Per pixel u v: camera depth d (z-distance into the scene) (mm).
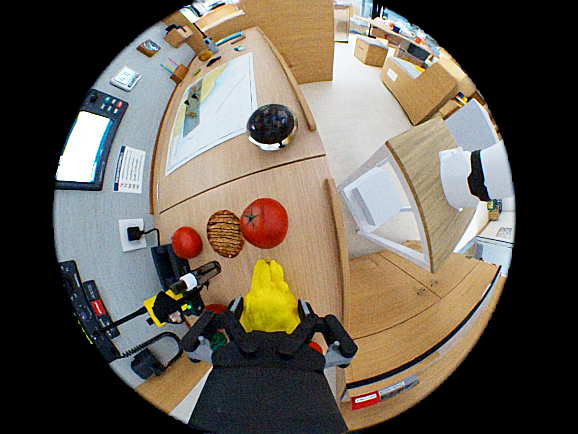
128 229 169
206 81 231
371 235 645
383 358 119
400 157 194
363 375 98
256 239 140
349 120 867
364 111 825
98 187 80
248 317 126
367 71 736
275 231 140
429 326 110
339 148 903
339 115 882
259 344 68
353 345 58
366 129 839
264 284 152
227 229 207
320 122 922
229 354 51
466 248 496
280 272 167
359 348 188
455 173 111
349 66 783
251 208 150
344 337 70
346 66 792
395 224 822
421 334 108
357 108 838
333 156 917
